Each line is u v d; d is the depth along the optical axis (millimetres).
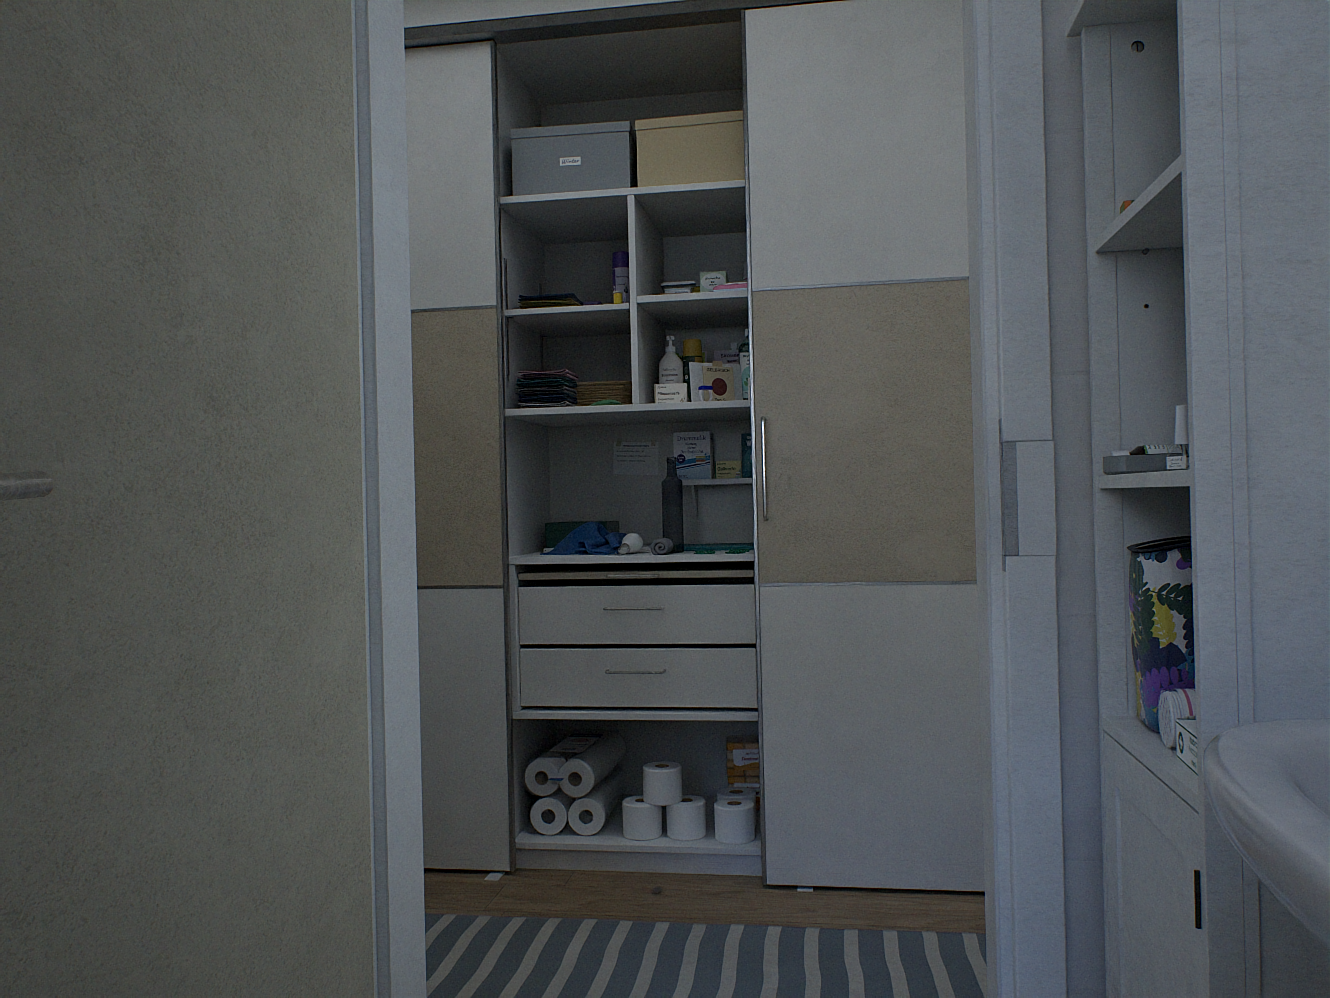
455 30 2985
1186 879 984
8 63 811
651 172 3040
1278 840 533
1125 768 1186
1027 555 1334
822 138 2834
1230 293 926
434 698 3045
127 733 930
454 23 2985
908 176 2799
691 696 2996
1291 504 922
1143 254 1277
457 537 3034
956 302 2779
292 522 1232
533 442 3381
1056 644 1326
